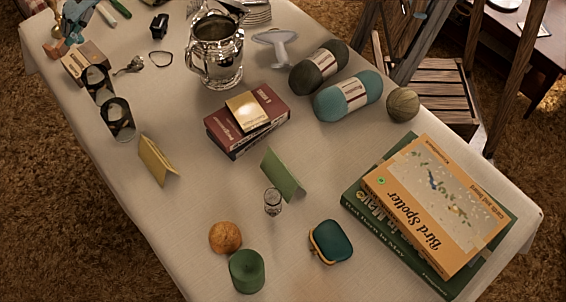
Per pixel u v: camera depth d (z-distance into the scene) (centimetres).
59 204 192.0
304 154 113.5
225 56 115.0
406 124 116.4
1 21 268.0
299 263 97.5
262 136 115.6
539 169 184.8
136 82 130.8
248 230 102.9
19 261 176.9
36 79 236.5
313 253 96.4
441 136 113.4
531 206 99.8
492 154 168.8
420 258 90.5
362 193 100.3
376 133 115.5
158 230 104.1
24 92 231.6
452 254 86.3
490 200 92.2
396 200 94.5
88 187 196.4
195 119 121.9
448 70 181.0
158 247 102.3
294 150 114.3
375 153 112.1
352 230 101.0
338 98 112.8
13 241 183.3
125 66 134.8
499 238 90.9
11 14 271.4
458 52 227.5
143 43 139.9
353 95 113.9
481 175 105.9
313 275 95.7
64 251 179.9
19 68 242.1
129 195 109.9
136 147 117.9
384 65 184.8
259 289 93.6
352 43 185.4
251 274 87.6
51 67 137.1
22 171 203.4
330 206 104.8
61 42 136.8
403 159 100.0
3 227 187.1
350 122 118.0
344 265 96.4
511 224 92.5
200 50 114.9
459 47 229.6
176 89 128.3
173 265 99.4
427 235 89.2
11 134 216.2
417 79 178.1
